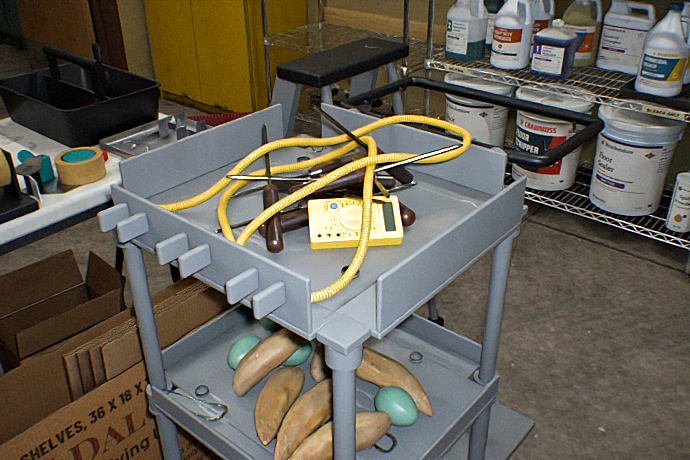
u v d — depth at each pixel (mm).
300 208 1000
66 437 1275
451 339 1245
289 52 3779
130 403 1375
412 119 1128
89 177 1483
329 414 1066
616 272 2492
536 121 2629
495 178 1044
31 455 1226
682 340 2146
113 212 905
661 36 2257
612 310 2288
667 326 2209
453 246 836
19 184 1490
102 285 2022
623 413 1872
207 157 1130
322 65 1675
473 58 2761
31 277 1989
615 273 2486
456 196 1060
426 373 1201
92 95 1740
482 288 2409
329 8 3658
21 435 1196
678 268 2512
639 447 1765
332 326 767
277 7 3601
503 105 1349
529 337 2166
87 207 1463
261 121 1202
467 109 2818
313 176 1099
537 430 1820
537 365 2048
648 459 1730
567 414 1870
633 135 2401
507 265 1061
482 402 1112
